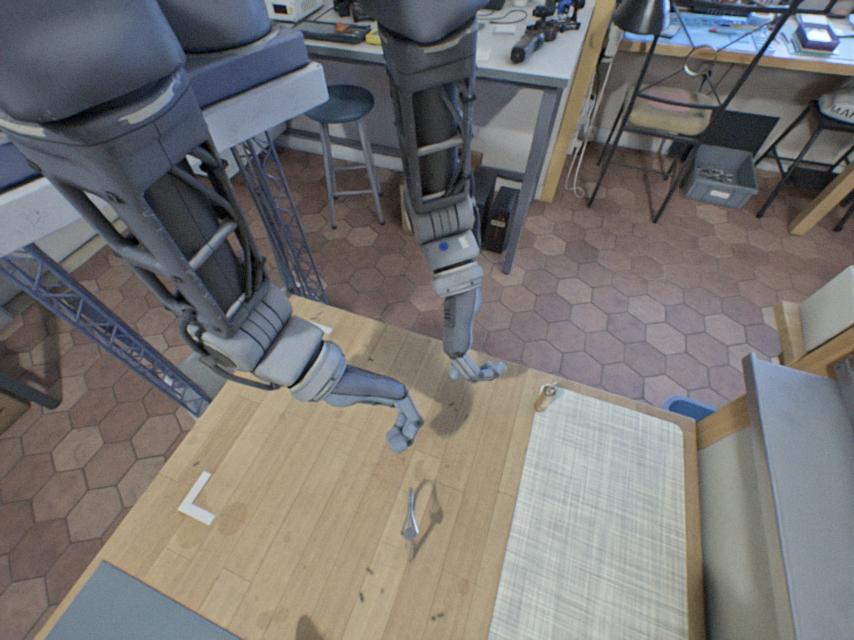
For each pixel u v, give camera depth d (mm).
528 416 563
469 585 442
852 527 269
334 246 1945
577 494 496
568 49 1190
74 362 1559
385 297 1736
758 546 386
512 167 2060
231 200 231
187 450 542
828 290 414
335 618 426
